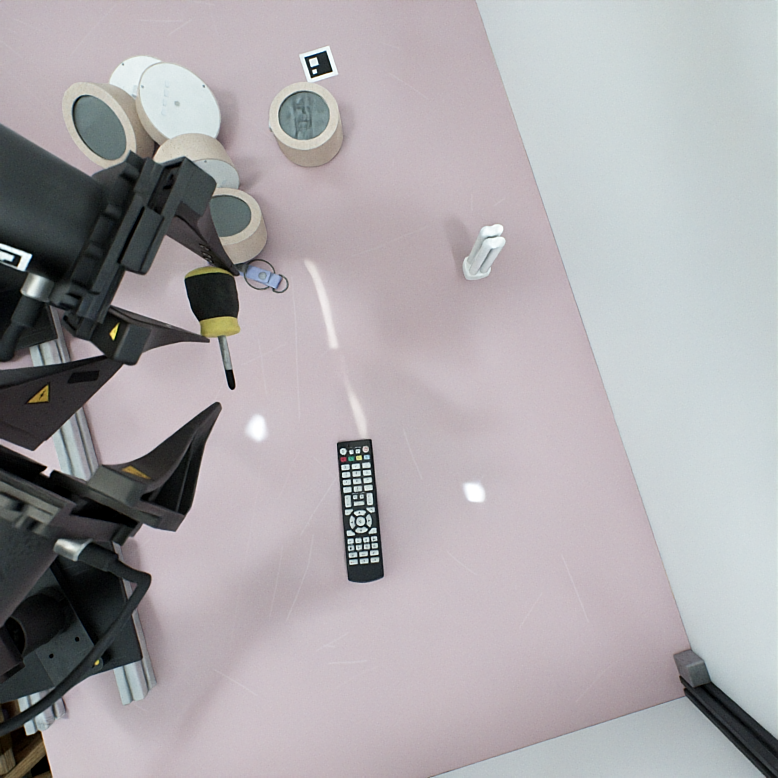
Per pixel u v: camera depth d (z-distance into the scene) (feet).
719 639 1.567
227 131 1.919
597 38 1.251
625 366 1.635
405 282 1.880
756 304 1.001
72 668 1.654
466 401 1.851
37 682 1.683
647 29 1.069
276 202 1.901
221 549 1.824
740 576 1.347
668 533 1.693
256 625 1.807
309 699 1.790
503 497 1.829
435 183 1.902
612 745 1.662
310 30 1.942
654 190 1.210
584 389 1.851
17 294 1.764
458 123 1.916
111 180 0.602
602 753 1.642
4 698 1.681
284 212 1.899
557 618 1.802
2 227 0.533
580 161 1.520
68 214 0.569
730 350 1.117
